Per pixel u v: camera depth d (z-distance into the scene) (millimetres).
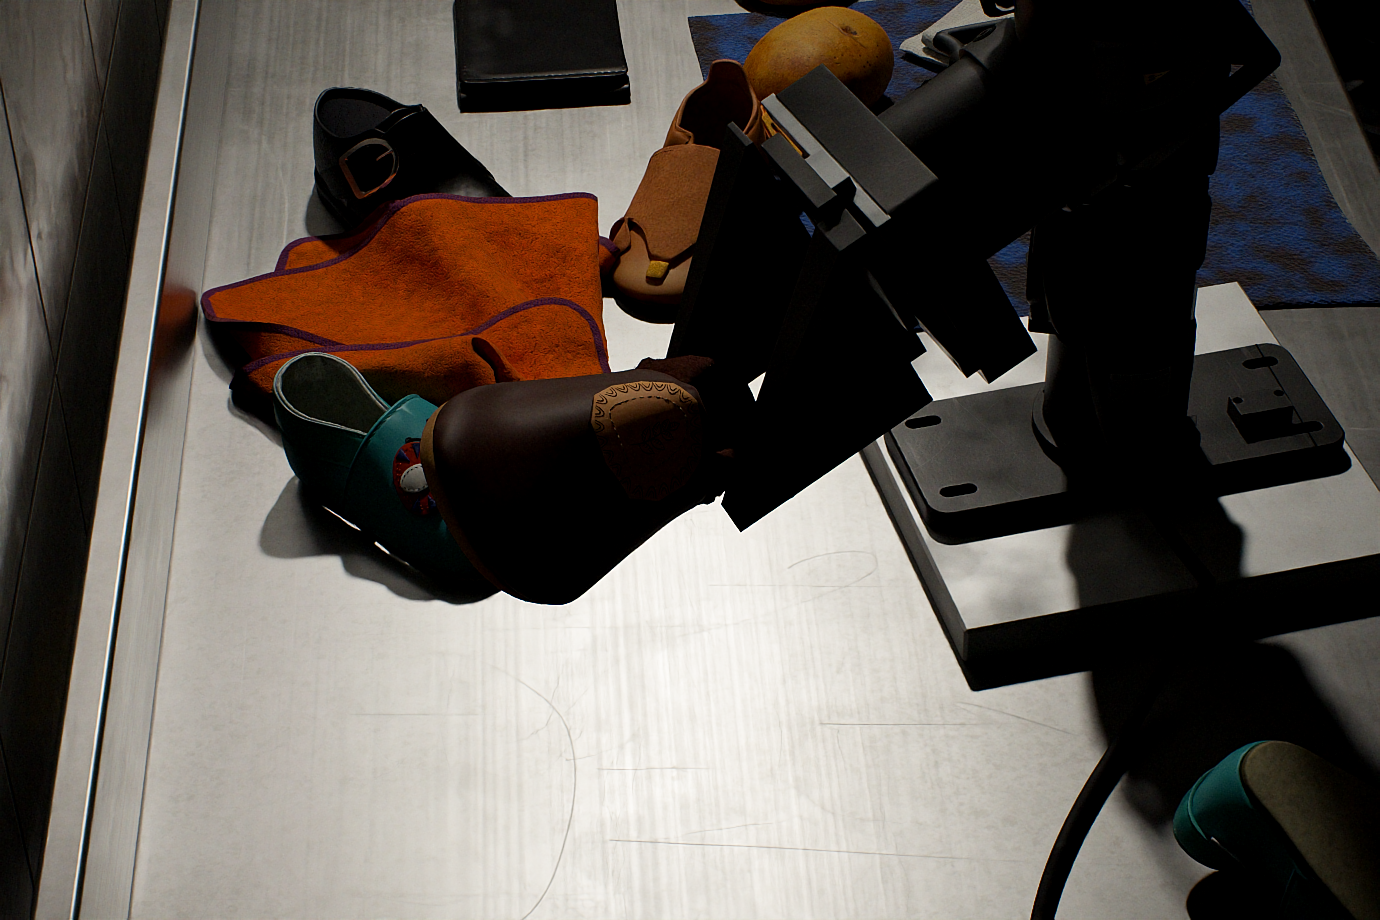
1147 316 1180
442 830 1135
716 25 1593
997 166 896
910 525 1248
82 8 1312
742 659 1207
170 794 1153
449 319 1363
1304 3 1604
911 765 1159
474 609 1233
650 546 1263
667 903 1104
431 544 1241
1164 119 908
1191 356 1237
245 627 1227
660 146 1504
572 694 1193
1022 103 893
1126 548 1229
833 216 878
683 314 958
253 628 1226
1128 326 1190
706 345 960
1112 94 863
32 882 1097
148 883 1116
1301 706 1181
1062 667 1201
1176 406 1245
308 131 1520
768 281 956
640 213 1412
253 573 1253
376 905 1106
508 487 862
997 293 888
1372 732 1169
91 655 1097
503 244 1401
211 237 1447
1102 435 1244
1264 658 1203
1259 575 1215
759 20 1596
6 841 1053
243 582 1249
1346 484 1259
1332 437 1268
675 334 962
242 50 1583
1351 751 1161
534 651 1213
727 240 944
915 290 913
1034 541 1234
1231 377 1302
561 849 1127
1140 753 1162
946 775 1154
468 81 1530
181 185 1356
